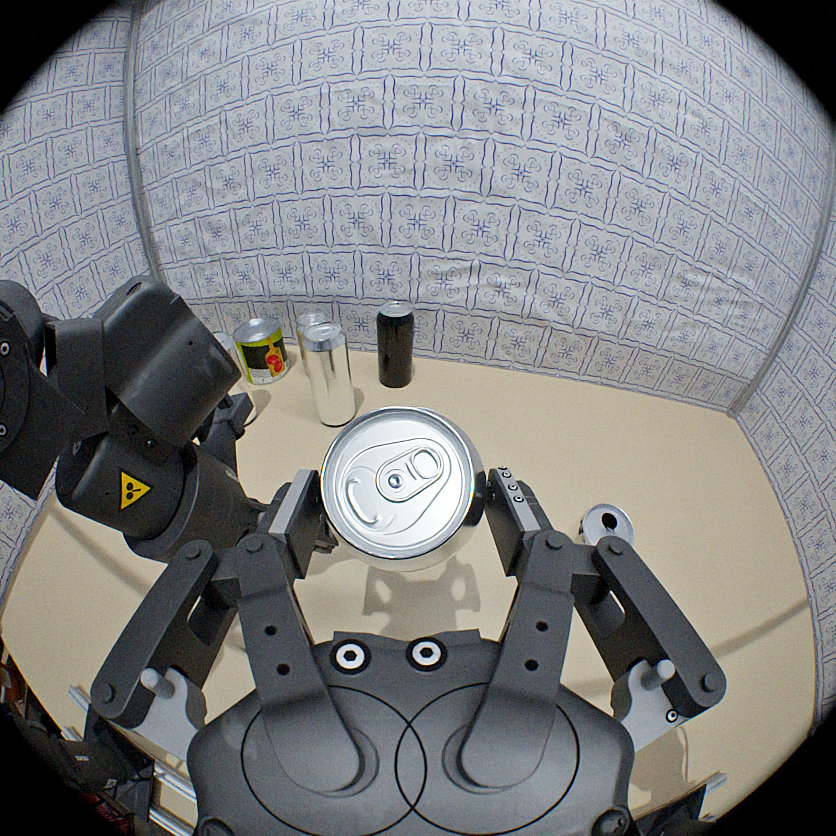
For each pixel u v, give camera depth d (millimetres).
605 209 378
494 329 587
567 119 288
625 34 125
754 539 318
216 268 555
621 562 64
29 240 173
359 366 630
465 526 101
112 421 82
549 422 535
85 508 72
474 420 531
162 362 93
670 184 303
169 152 346
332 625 286
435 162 384
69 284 315
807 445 295
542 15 150
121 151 290
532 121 306
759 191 213
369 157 387
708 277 389
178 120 296
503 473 108
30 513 250
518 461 468
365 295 576
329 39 221
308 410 531
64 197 211
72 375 59
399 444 110
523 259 478
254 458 448
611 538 73
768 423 438
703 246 353
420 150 372
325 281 563
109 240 383
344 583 325
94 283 383
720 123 167
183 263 546
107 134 223
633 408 577
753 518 351
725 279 374
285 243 511
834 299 176
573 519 393
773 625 183
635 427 534
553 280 493
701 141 217
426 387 589
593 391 611
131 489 91
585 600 72
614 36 138
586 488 431
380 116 334
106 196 319
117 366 78
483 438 501
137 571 280
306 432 494
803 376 314
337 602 307
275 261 539
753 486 408
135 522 95
